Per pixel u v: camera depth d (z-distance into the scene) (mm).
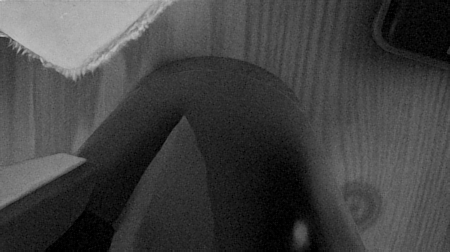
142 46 174
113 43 73
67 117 183
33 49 67
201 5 169
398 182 186
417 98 176
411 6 155
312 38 171
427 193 187
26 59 176
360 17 168
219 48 173
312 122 180
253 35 171
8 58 176
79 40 67
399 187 187
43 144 186
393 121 179
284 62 174
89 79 178
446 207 189
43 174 59
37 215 52
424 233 193
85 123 183
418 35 158
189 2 168
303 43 171
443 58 160
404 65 173
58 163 66
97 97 180
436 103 176
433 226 192
